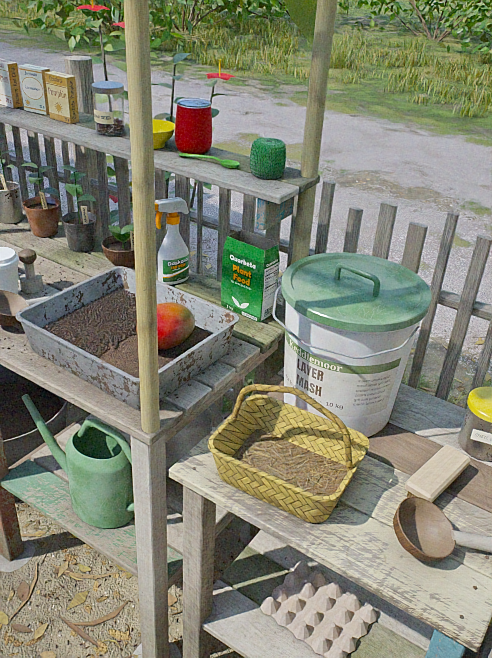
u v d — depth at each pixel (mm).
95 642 1771
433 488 1221
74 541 2050
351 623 1548
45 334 1358
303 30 2054
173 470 1288
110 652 1752
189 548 1410
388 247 1581
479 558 1147
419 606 1060
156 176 1909
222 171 1461
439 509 1164
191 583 1468
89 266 1826
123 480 1611
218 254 1901
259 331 1584
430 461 1282
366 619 1557
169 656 1745
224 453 1287
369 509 1229
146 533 1435
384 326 1199
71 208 2192
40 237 1969
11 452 2019
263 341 1547
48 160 2151
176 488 1811
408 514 1172
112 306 1557
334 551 1143
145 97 920
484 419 1306
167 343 1368
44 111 1769
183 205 1672
